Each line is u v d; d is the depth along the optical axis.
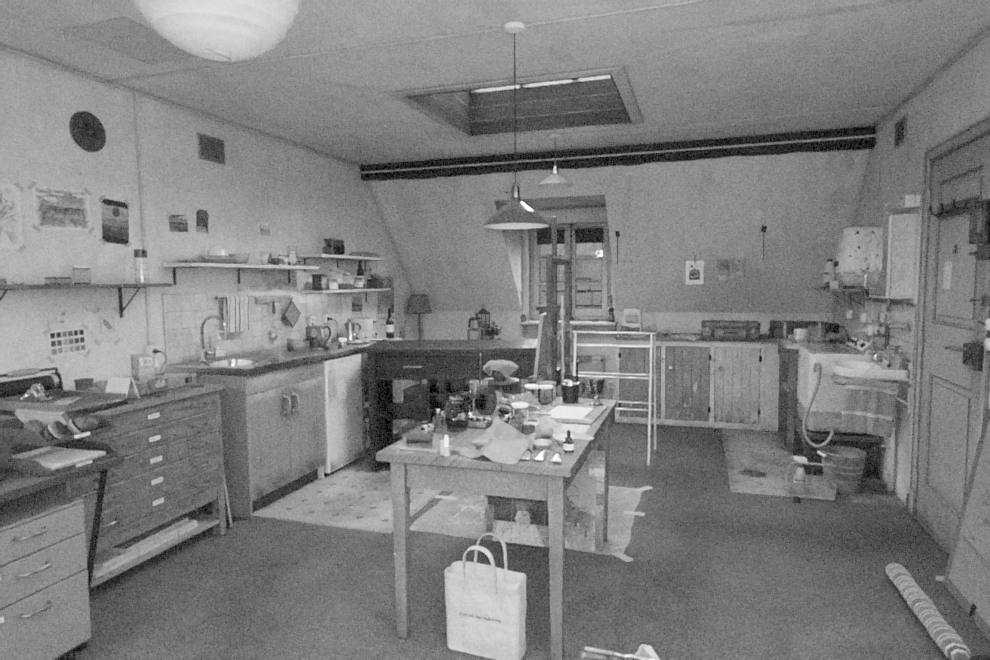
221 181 4.297
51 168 3.184
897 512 3.781
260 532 3.569
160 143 3.813
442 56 3.129
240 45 1.444
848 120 4.523
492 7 2.576
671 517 3.725
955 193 3.228
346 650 2.421
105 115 3.464
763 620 2.605
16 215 3.026
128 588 2.939
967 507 2.819
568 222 6.770
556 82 4.549
